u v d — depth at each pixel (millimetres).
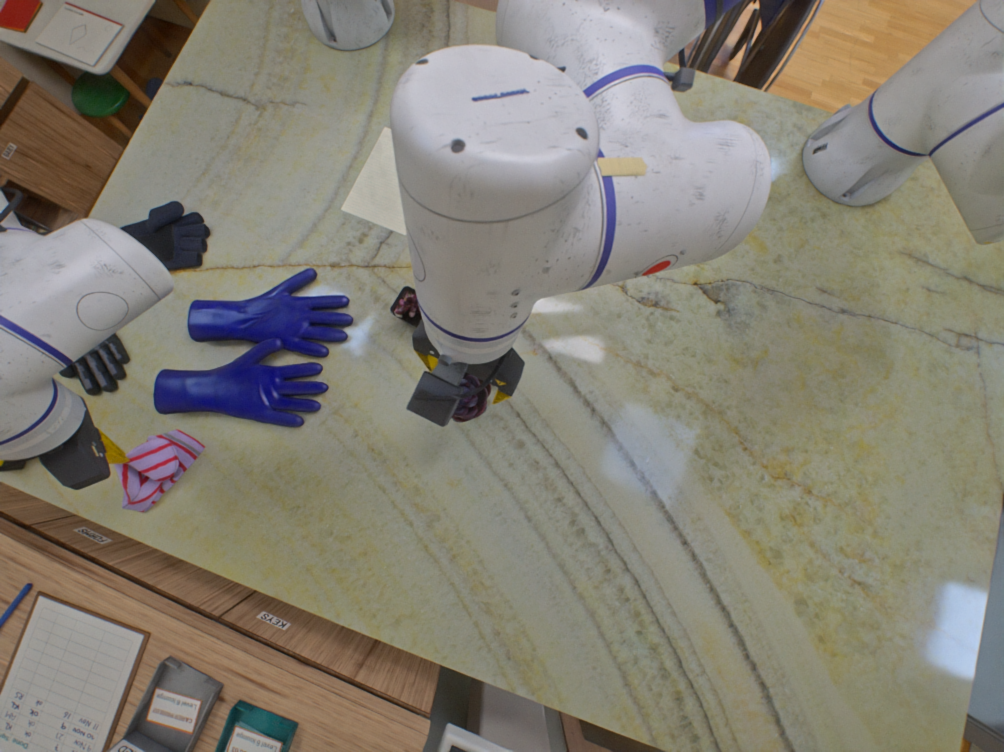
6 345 284
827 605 561
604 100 204
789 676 547
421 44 714
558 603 565
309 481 595
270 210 664
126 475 537
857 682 545
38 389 324
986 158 448
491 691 835
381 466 597
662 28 211
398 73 704
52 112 1326
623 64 203
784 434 599
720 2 205
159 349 629
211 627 566
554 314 632
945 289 633
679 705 543
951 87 463
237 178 675
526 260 175
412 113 131
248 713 530
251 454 602
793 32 1185
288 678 540
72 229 329
